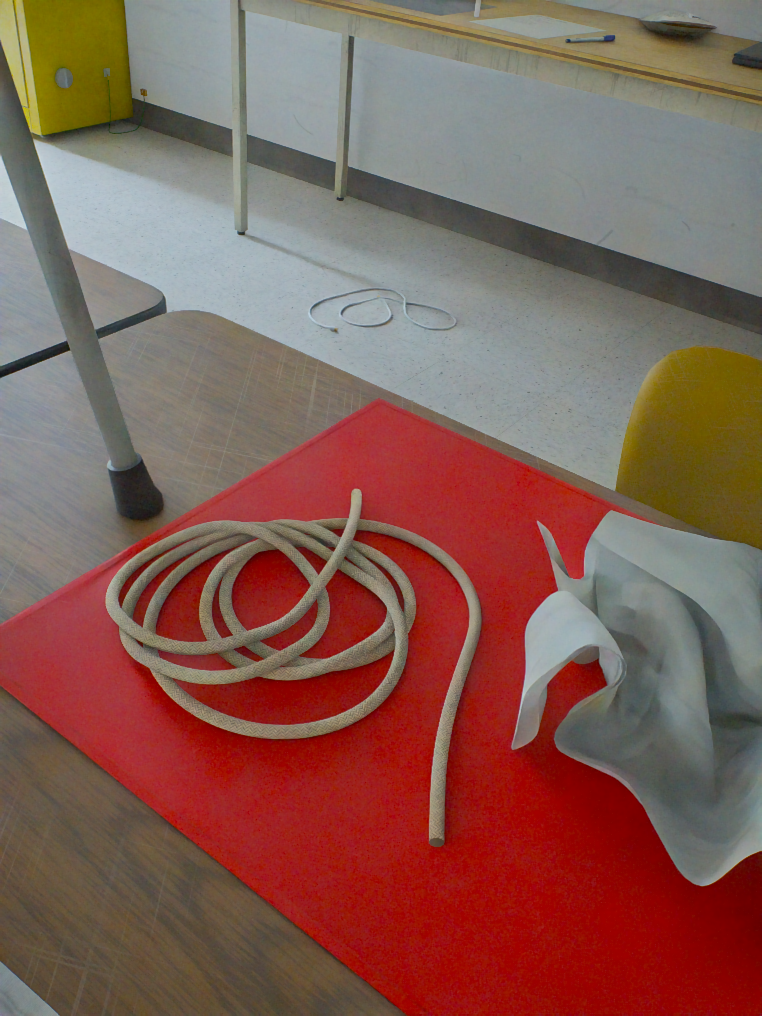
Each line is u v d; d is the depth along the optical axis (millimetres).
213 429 699
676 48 2177
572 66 2111
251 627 532
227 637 505
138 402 721
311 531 588
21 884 399
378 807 443
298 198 3322
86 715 472
